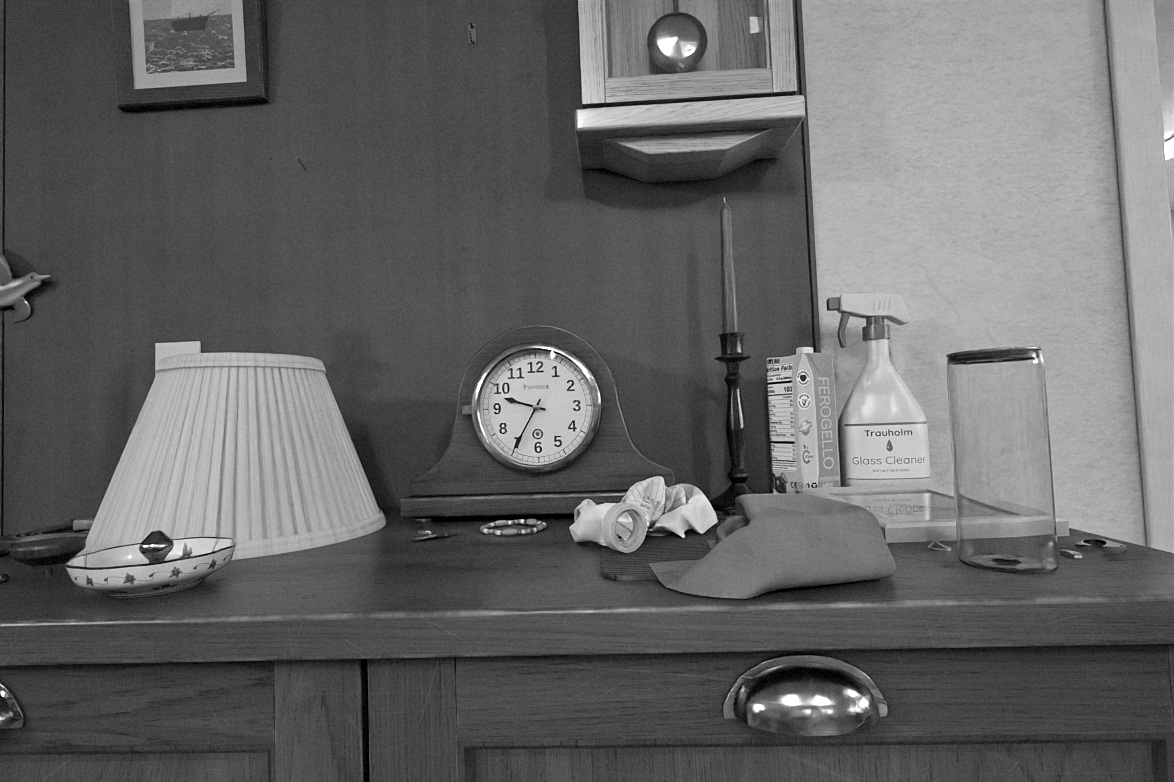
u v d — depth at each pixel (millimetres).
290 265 914
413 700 405
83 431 919
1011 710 386
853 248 878
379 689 407
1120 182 857
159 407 621
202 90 915
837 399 870
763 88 762
